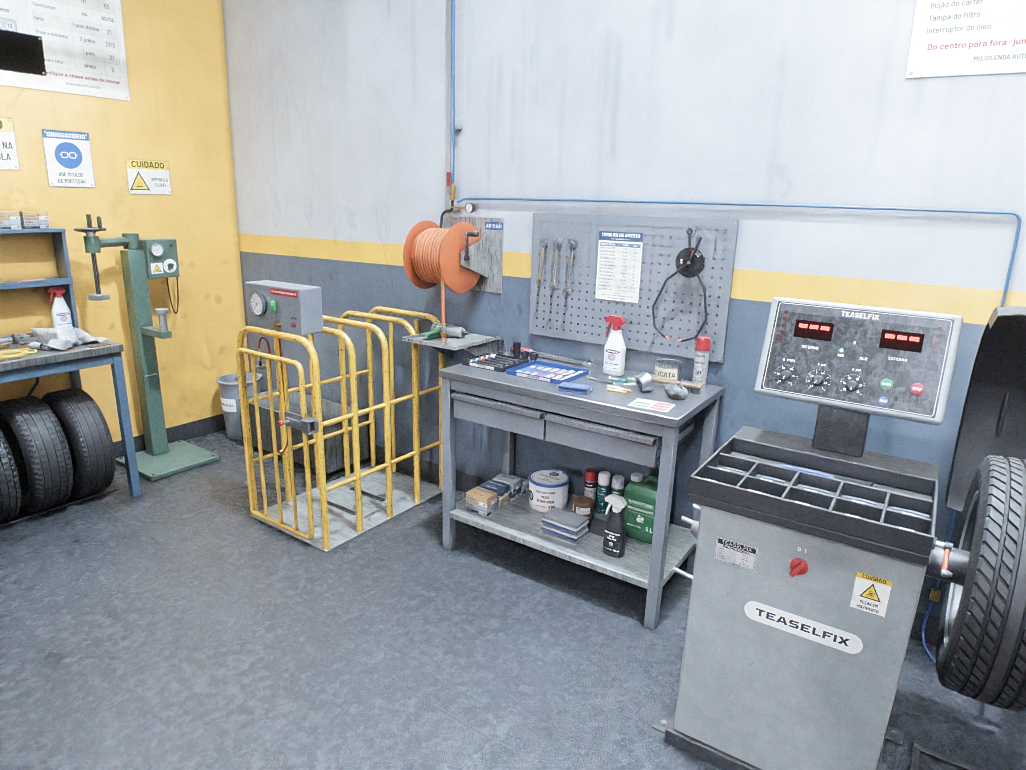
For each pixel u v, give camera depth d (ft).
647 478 8.998
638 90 8.614
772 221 8.006
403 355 12.189
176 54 12.545
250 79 13.075
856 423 6.045
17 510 10.034
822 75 7.350
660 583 8.002
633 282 9.178
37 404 10.342
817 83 7.397
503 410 8.802
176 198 13.085
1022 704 4.539
